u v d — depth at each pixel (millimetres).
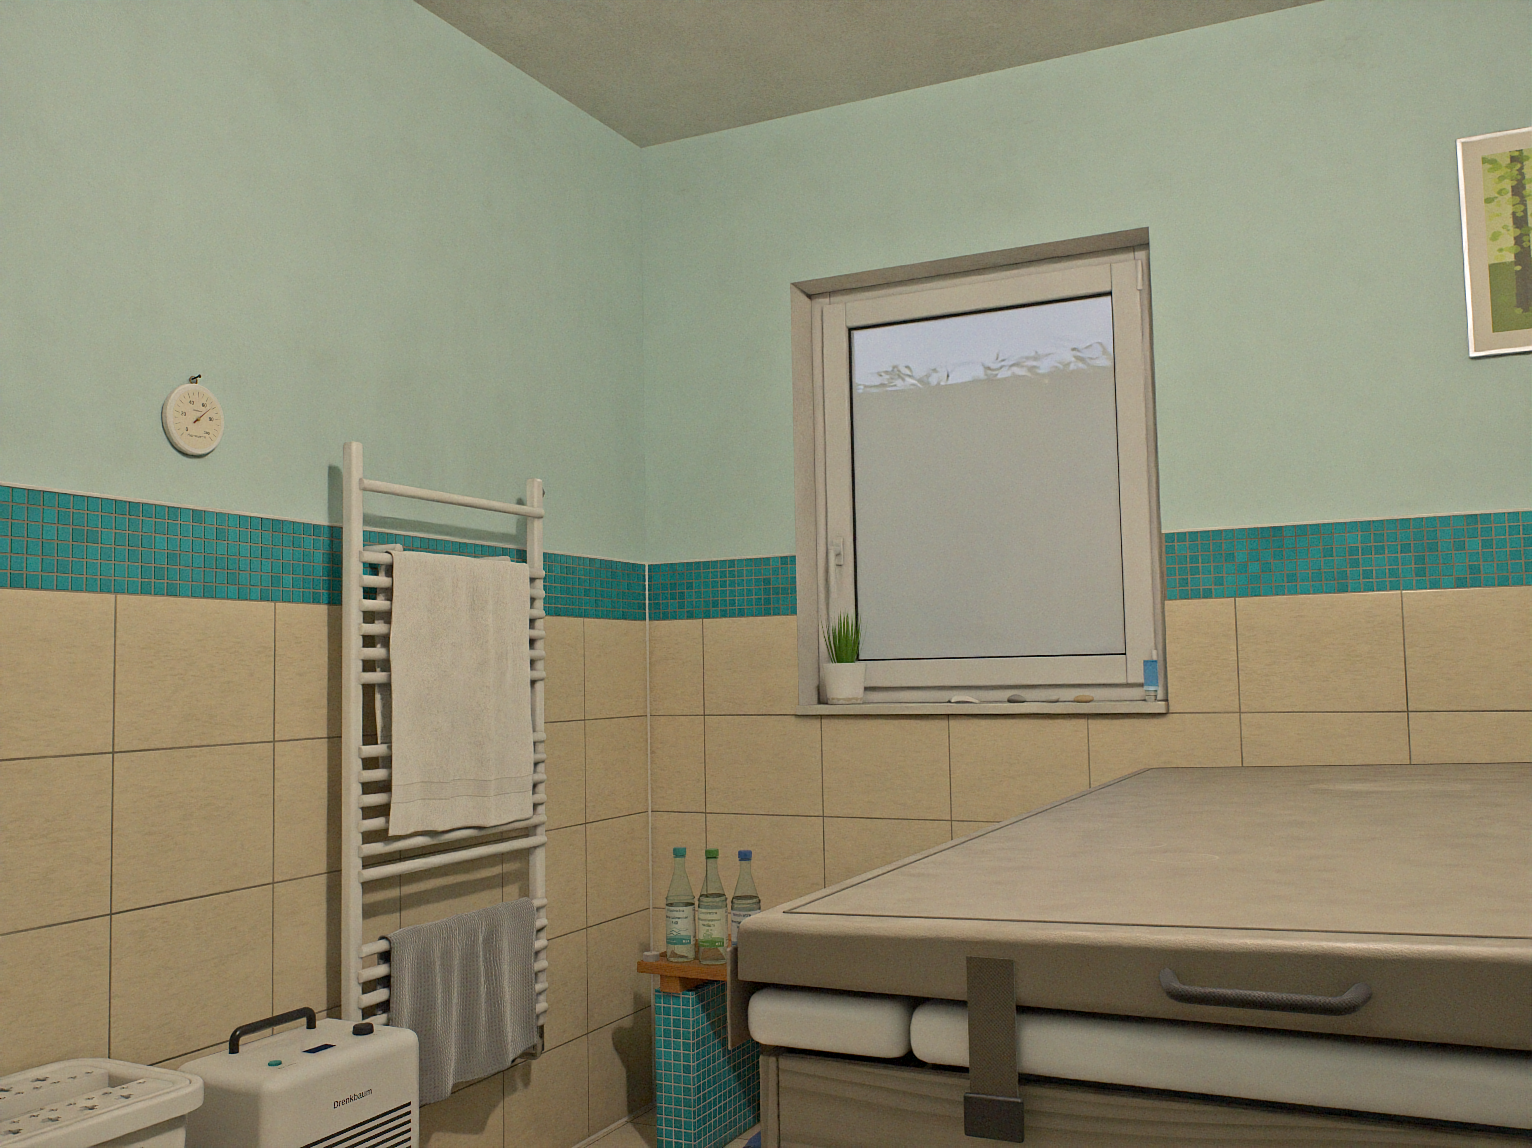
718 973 3009
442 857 2649
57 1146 1644
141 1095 1796
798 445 3451
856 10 2935
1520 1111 945
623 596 3484
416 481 2789
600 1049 3286
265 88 2468
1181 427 3007
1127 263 3179
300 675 2473
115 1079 1909
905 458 3424
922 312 3399
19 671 1978
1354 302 2864
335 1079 2060
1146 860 1475
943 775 3200
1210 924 1087
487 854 2774
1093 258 3238
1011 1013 1098
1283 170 2943
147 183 2225
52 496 2040
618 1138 3230
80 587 2075
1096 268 3211
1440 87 2814
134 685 2154
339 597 2572
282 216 2491
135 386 2185
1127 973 1062
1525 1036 941
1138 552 3129
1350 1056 998
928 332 3416
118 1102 1767
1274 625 2896
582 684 3295
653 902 3524
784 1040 1197
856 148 3397
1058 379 3262
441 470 2862
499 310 3072
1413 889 1210
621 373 3532
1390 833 1612
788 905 1276
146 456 2198
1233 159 2991
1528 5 2750
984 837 1758
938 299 3382
